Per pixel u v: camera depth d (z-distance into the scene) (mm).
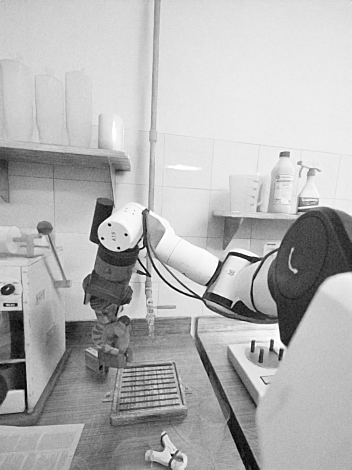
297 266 194
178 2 839
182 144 914
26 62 782
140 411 574
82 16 792
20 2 755
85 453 496
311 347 79
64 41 793
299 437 61
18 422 544
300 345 85
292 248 211
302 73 962
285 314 192
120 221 400
